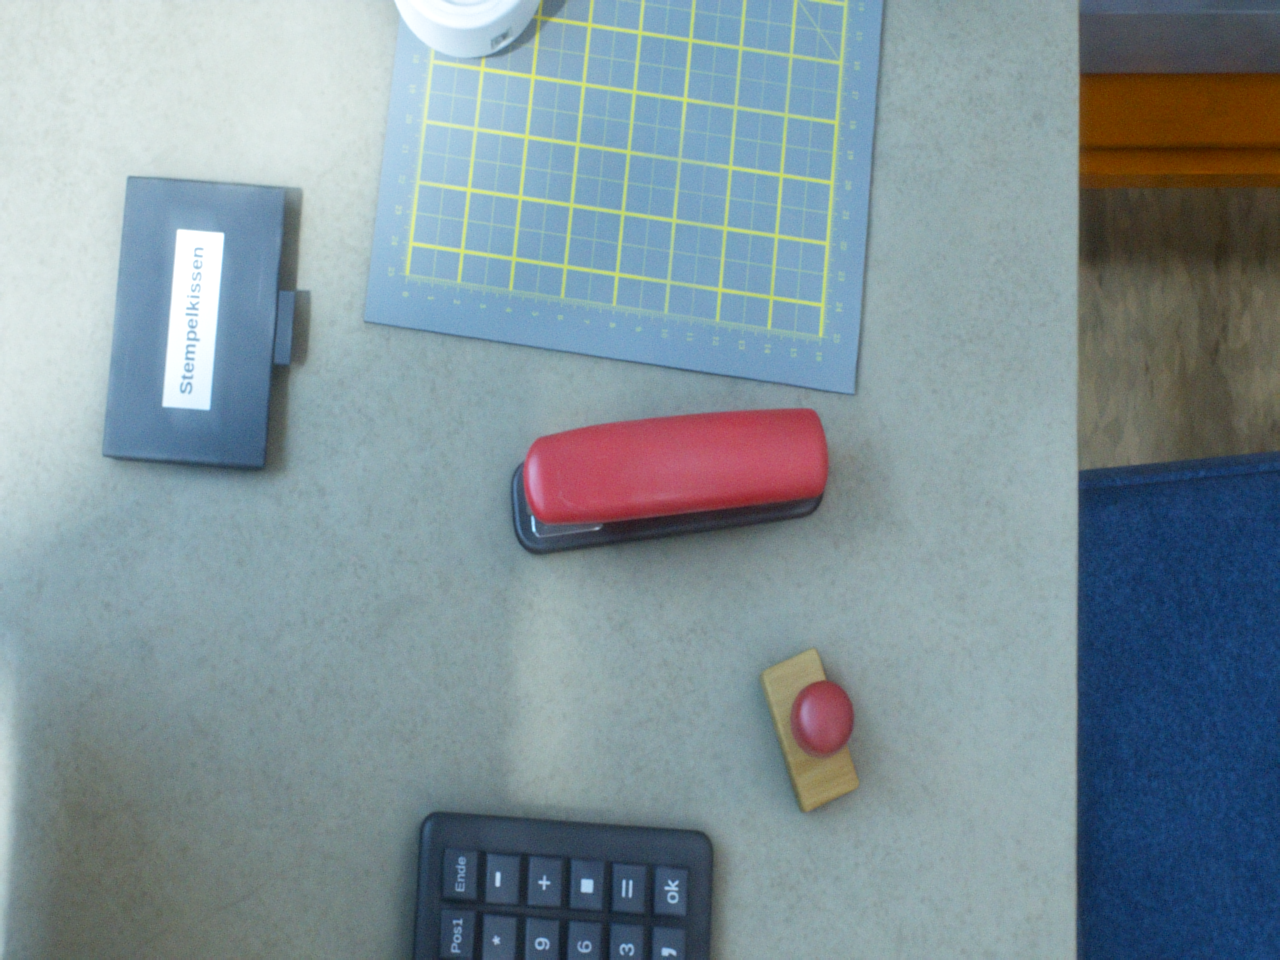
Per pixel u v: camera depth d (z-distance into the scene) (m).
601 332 0.894
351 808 0.855
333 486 0.879
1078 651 1.164
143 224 0.883
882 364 0.899
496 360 0.892
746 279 0.901
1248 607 1.170
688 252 0.902
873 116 0.916
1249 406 1.672
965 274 0.908
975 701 0.874
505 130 0.908
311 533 0.875
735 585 0.879
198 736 0.858
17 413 0.879
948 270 0.908
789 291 0.900
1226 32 1.418
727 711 0.869
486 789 0.859
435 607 0.872
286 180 0.903
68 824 0.850
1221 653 1.167
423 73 0.912
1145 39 1.426
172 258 0.881
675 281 0.899
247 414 0.870
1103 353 1.675
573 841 0.840
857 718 0.871
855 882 0.858
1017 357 0.902
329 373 0.888
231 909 0.846
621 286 0.898
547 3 0.920
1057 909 0.860
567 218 0.902
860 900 0.857
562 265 0.898
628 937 0.830
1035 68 0.926
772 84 0.917
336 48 0.915
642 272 0.899
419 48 0.914
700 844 0.845
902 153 0.916
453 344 0.893
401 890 0.850
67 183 0.898
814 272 0.902
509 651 0.870
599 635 0.872
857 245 0.905
